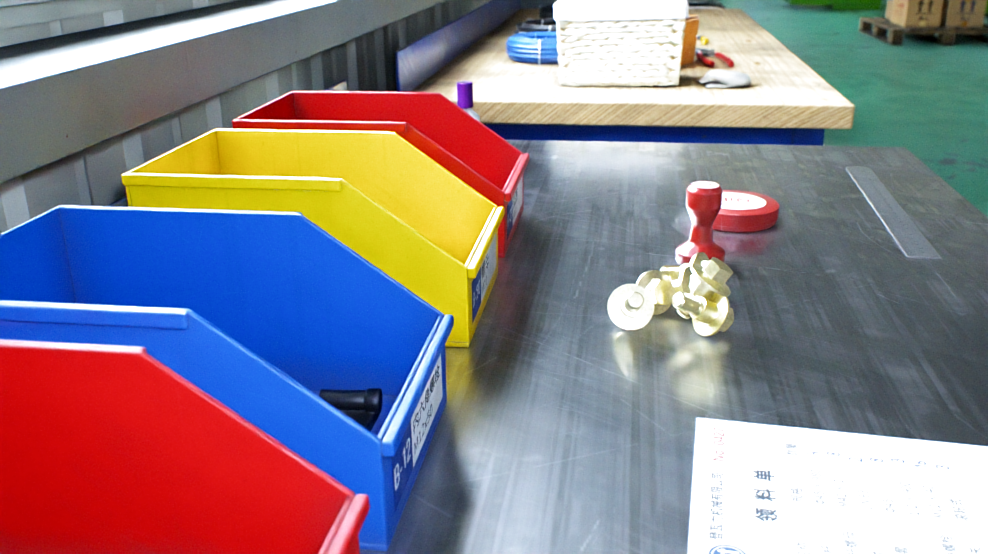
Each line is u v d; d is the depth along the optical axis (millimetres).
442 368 561
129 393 380
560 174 1104
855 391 587
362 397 544
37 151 662
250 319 577
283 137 775
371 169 774
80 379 381
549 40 1949
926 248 836
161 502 398
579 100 1562
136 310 414
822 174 1088
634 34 1643
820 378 605
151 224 564
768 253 833
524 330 683
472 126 942
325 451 428
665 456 519
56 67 712
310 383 588
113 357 375
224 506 393
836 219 924
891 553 436
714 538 448
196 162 749
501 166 953
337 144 770
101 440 390
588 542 448
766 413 563
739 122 1526
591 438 538
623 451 525
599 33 1653
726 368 620
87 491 401
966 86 6485
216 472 388
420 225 785
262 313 575
